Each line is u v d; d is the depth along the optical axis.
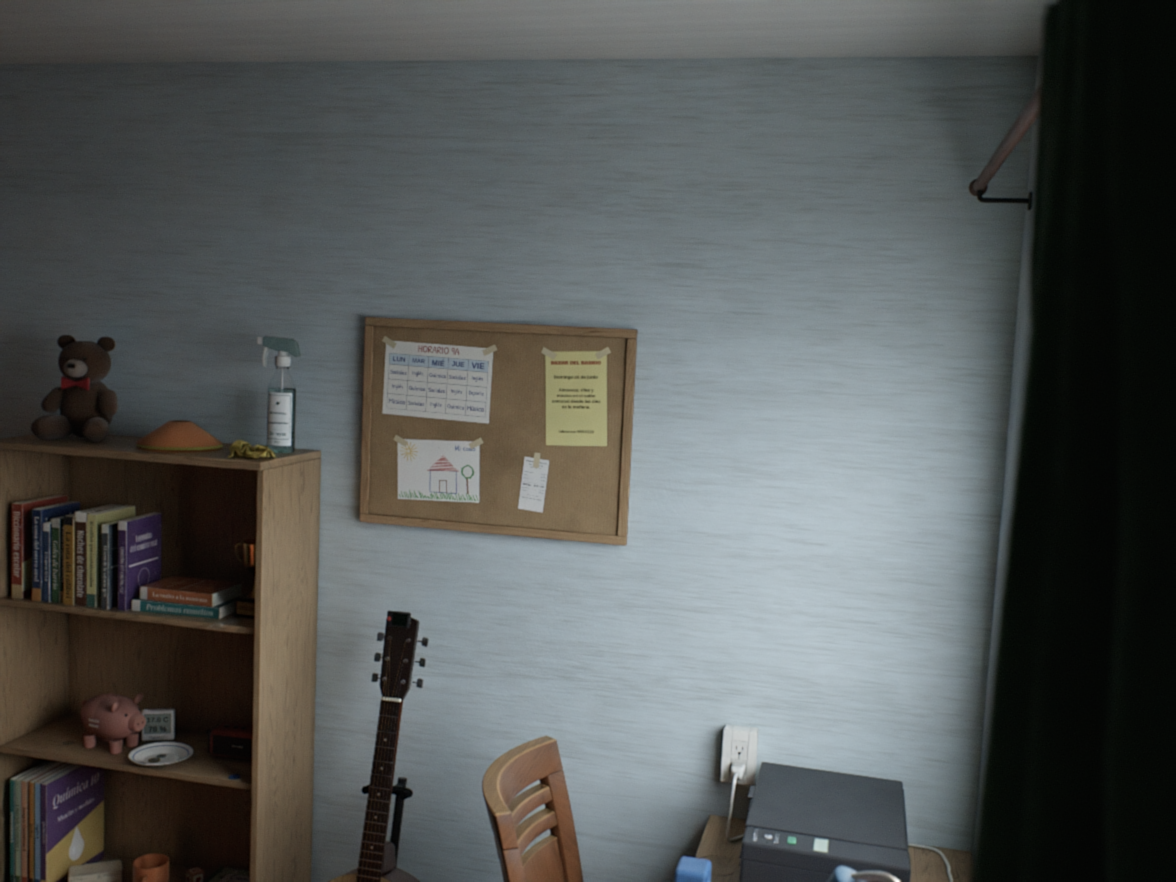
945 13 2.038
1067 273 0.734
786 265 2.451
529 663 2.660
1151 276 0.662
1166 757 0.670
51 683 2.879
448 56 2.546
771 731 2.541
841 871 1.469
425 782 2.746
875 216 2.400
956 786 2.458
